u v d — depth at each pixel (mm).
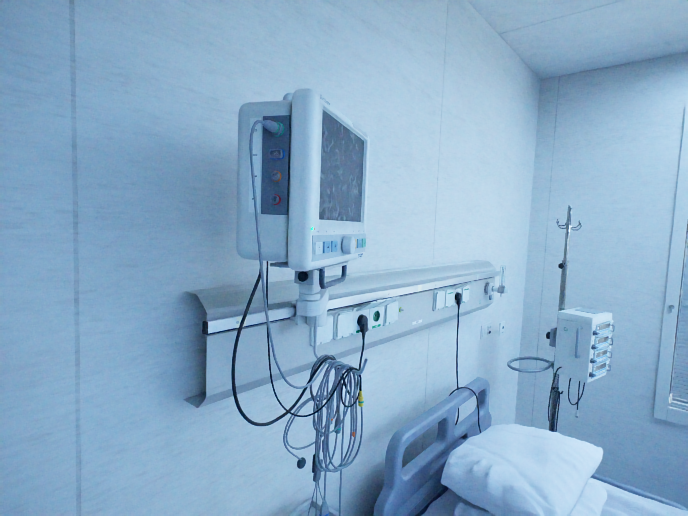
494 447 1482
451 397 1766
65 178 751
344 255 869
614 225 2606
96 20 769
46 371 754
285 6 1104
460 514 1406
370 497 1627
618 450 2639
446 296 1744
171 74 884
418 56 1631
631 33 2159
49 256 742
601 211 2649
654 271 2484
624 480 2624
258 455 1161
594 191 2670
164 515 956
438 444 1693
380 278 1423
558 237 2817
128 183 835
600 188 2648
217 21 956
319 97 690
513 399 2990
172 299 927
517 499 1257
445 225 1933
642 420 2551
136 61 828
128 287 852
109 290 824
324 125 733
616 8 1926
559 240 2813
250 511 1156
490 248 2399
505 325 2719
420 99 1669
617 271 2605
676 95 2390
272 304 1025
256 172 720
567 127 2758
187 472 993
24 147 702
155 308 899
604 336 2147
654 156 2465
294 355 1098
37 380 744
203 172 960
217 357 914
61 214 751
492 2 1913
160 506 947
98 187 794
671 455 2466
